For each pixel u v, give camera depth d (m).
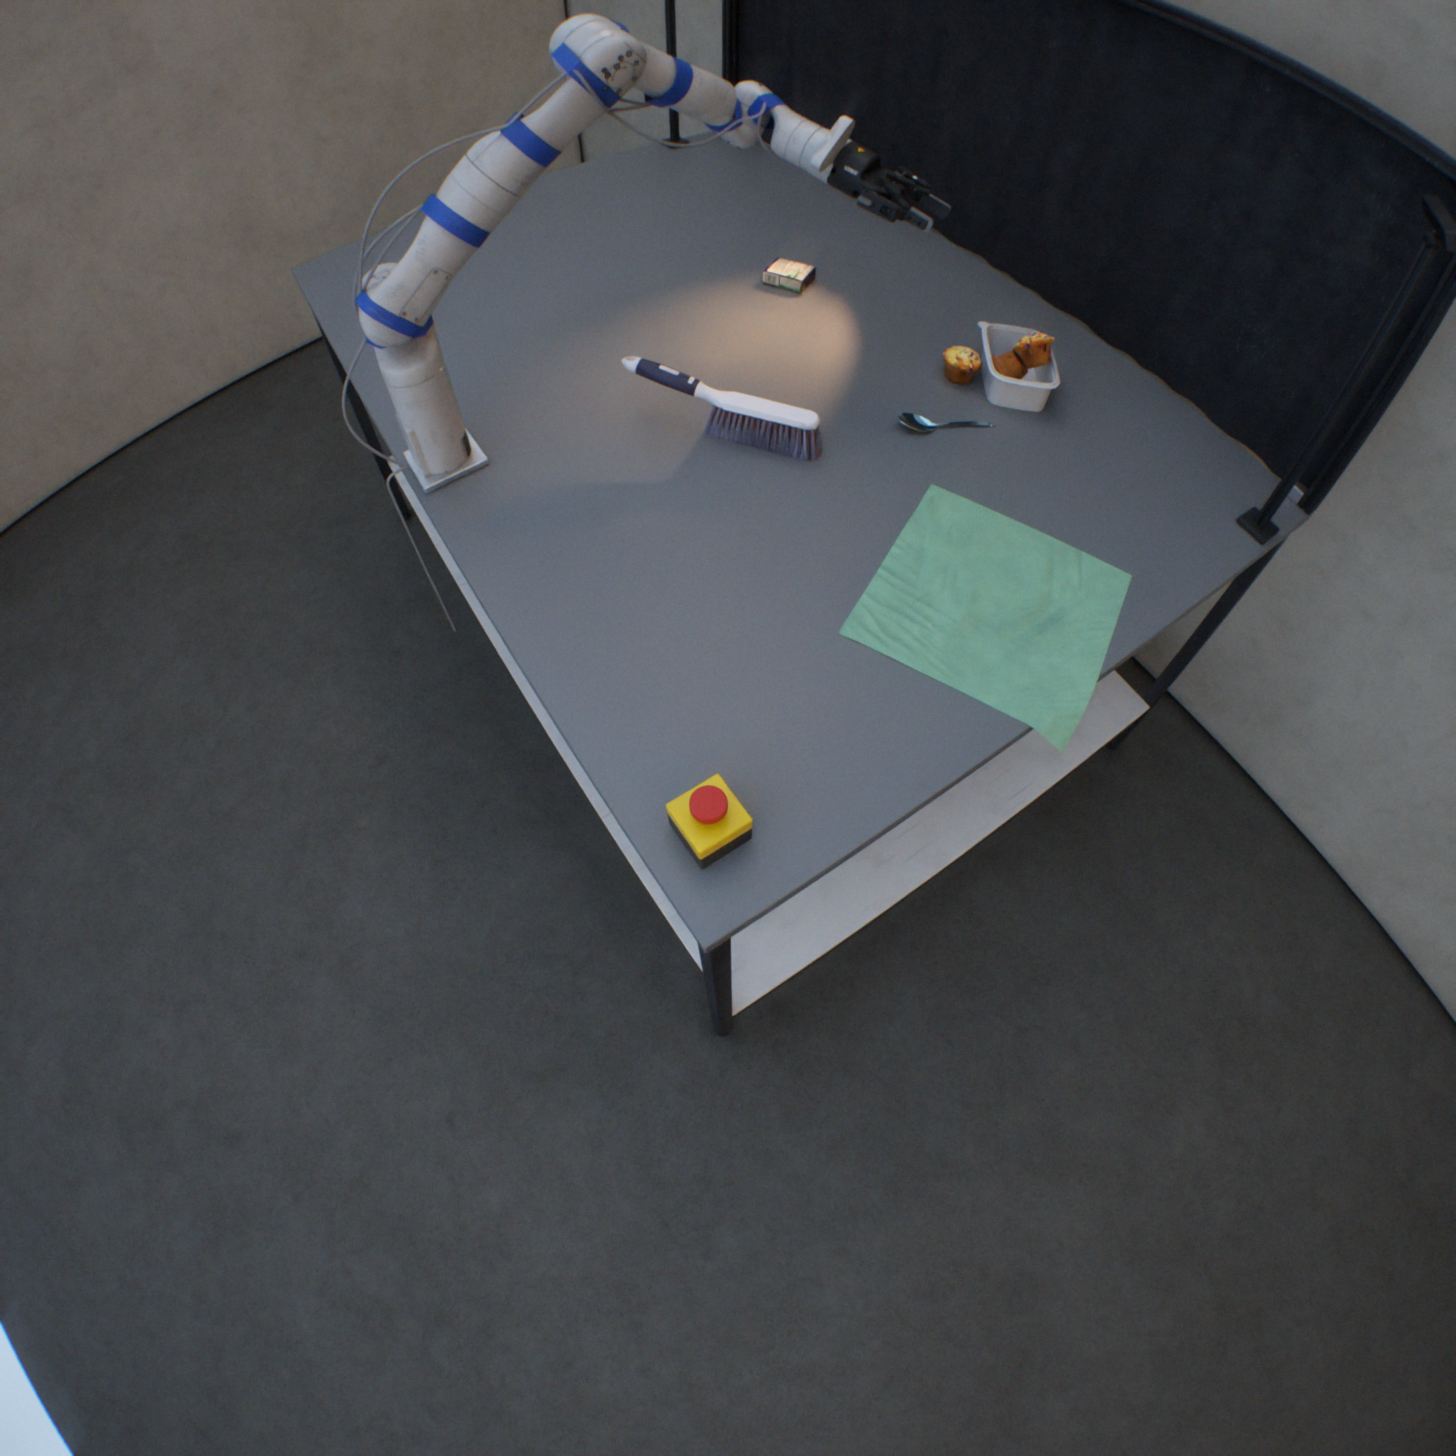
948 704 0.964
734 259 1.479
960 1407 1.248
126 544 2.327
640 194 1.650
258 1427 1.140
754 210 1.602
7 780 1.872
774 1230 1.437
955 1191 1.472
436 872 1.792
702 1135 1.530
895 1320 1.345
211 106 1.827
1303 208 0.884
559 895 1.774
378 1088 1.548
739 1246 1.421
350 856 1.804
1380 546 1.287
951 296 1.429
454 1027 1.621
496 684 2.043
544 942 1.721
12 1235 1.249
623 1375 1.285
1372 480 1.231
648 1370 1.292
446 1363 1.273
